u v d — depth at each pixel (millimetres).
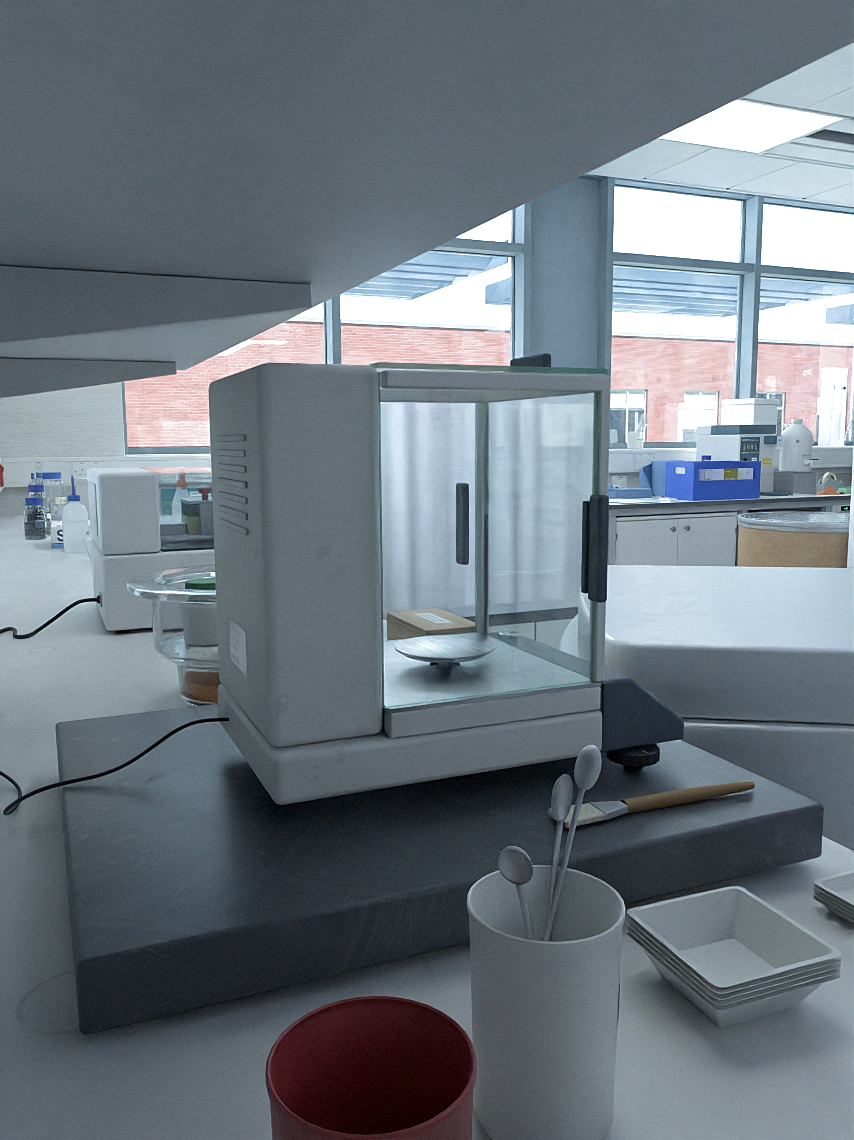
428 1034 339
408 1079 346
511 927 452
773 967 523
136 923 507
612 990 401
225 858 585
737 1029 489
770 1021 496
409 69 241
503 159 318
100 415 4248
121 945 485
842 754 1063
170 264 499
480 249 5265
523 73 244
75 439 4218
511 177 340
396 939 539
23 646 1436
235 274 529
